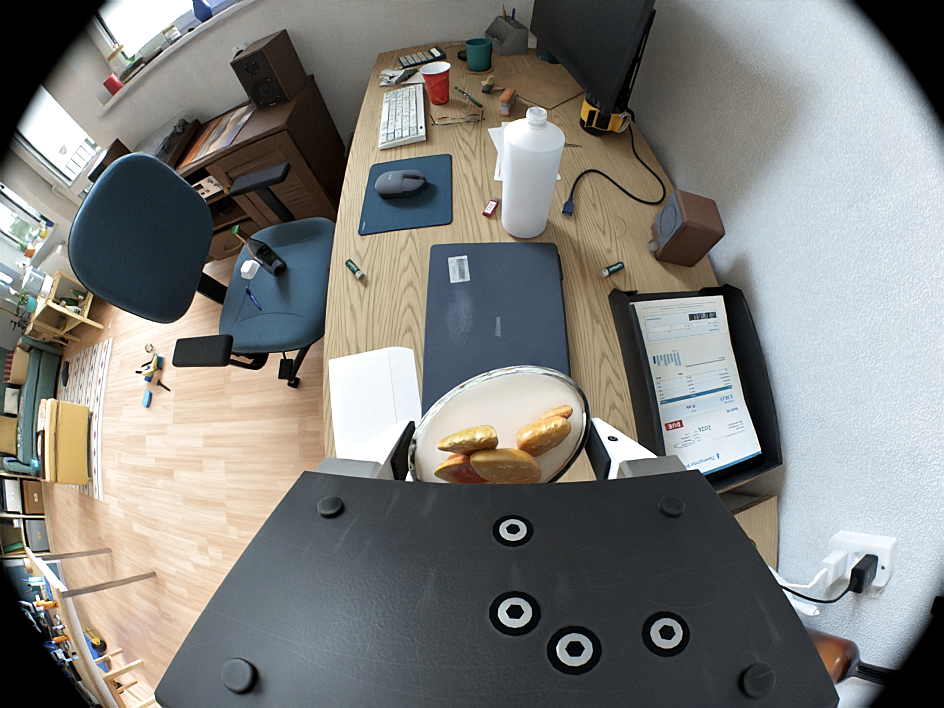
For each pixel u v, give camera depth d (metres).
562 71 0.708
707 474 0.412
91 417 1.195
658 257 0.501
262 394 1.212
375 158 0.609
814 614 0.191
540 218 0.478
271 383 1.224
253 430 1.171
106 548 0.916
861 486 0.209
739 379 0.439
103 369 1.292
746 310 0.418
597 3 0.299
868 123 0.110
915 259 0.115
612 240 0.529
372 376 0.471
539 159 0.351
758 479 0.445
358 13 0.637
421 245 0.535
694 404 0.433
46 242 0.688
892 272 0.156
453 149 0.605
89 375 1.288
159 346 1.309
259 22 0.525
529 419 0.119
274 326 0.786
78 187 0.699
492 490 0.067
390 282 0.518
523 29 0.653
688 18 0.306
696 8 0.270
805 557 0.288
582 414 0.120
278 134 0.742
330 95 0.969
